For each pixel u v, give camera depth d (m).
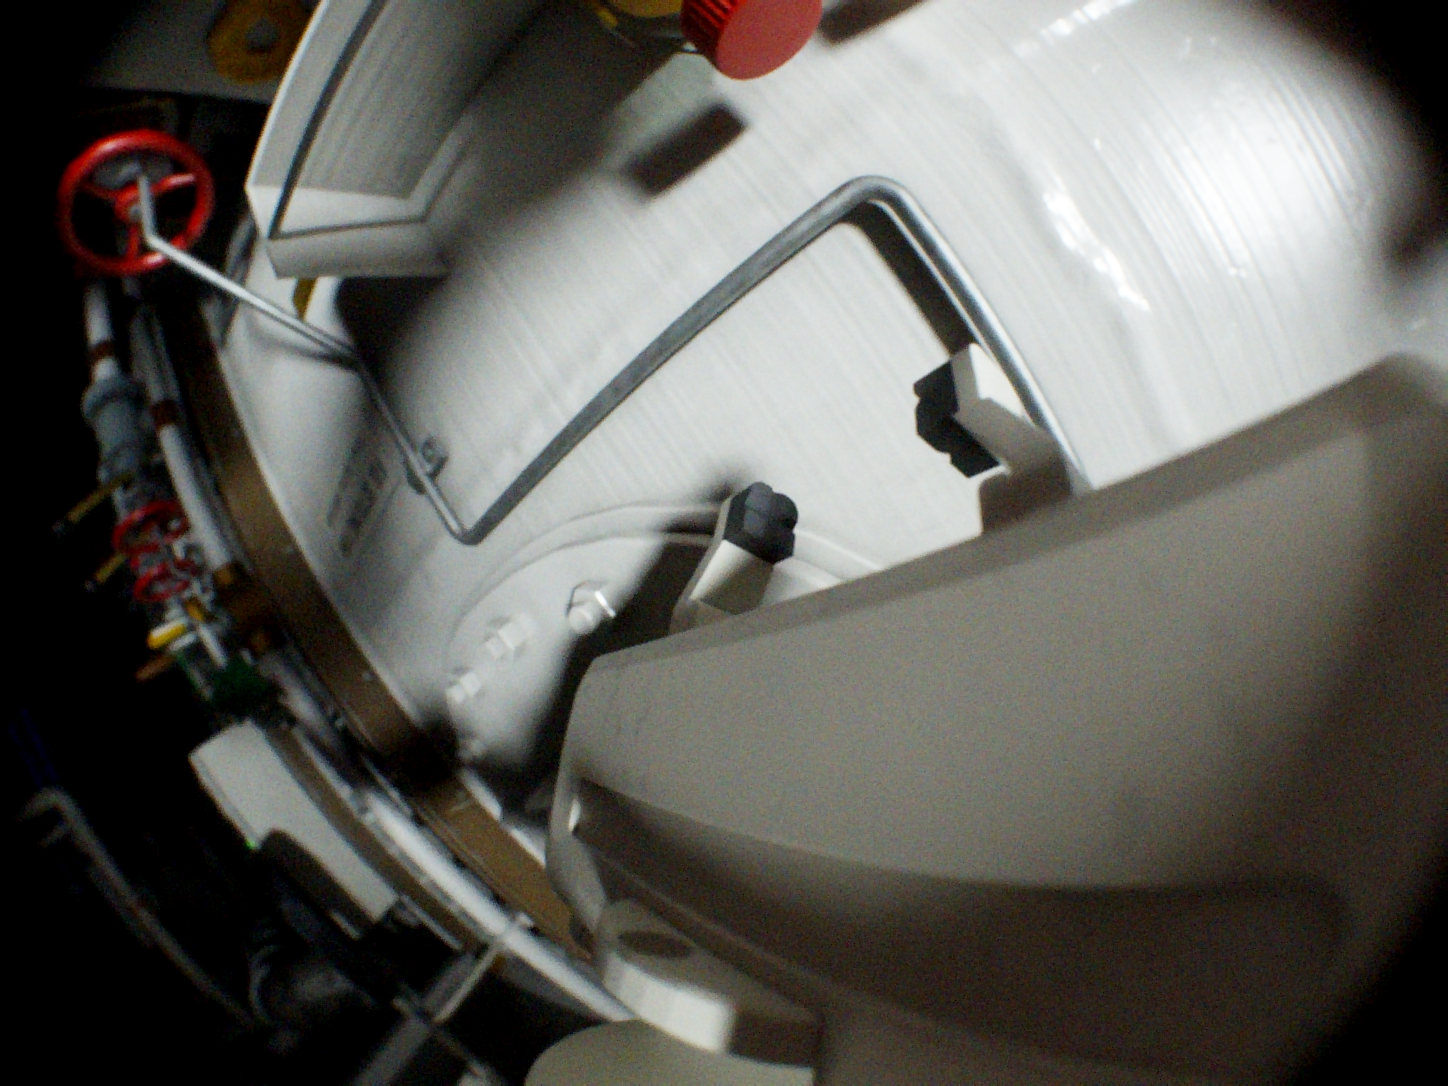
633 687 0.113
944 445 0.085
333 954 0.621
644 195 0.188
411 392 0.282
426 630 0.377
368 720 0.411
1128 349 0.145
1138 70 0.103
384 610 0.401
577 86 0.176
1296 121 0.081
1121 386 0.151
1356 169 0.075
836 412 0.195
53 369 0.505
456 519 0.290
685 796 0.076
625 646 0.245
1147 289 0.135
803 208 0.170
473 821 0.443
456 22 0.142
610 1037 0.062
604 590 0.225
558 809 0.119
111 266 0.173
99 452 0.803
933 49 0.128
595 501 0.255
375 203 0.206
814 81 0.148
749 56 0.113
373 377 0.277
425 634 0.381
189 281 0.376
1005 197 0.143
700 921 0.058
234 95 0.170
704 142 0.171
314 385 0.330
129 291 0.360
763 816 0.060
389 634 0.415
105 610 1.228
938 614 0.053
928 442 0.085
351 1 0.099
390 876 0.906
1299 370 0.117
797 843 0.053
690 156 0.175
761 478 0.217
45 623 0.863
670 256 0.195
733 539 0.129
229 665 0.631
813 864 0.052
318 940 0.616
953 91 0.133
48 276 0.367
